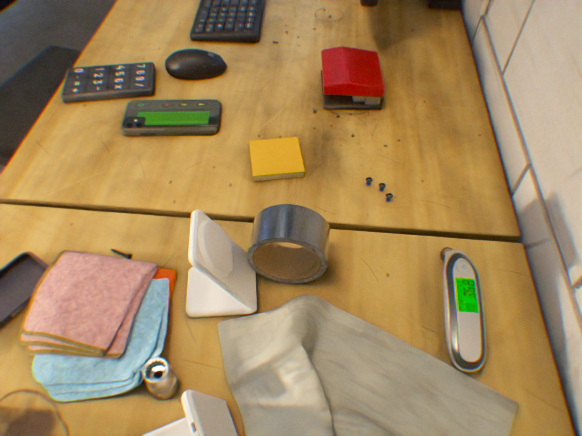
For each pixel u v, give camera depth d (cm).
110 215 63.8
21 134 115.1
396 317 55.0
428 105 80.1
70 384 48.6
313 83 83.5
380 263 59.7
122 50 89.0
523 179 64.4
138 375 47.1
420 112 78.9
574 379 48.8
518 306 56.2
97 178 68.1
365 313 55.2
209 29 90.7
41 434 46.3
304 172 68.2
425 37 93.8
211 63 82.3
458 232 63.3
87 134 74.0
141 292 53.8
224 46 90.5
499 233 63.1
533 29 65.0
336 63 78.2
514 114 70.1
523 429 47.4
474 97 81.7
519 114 67.4
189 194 66.5
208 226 48.9
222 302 54.6
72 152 71.4
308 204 65.7
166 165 70.0
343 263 59.6
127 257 58.9
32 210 64.2
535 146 61.6
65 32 229.9
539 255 58.3
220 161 70.8
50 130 74.5
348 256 60.3
